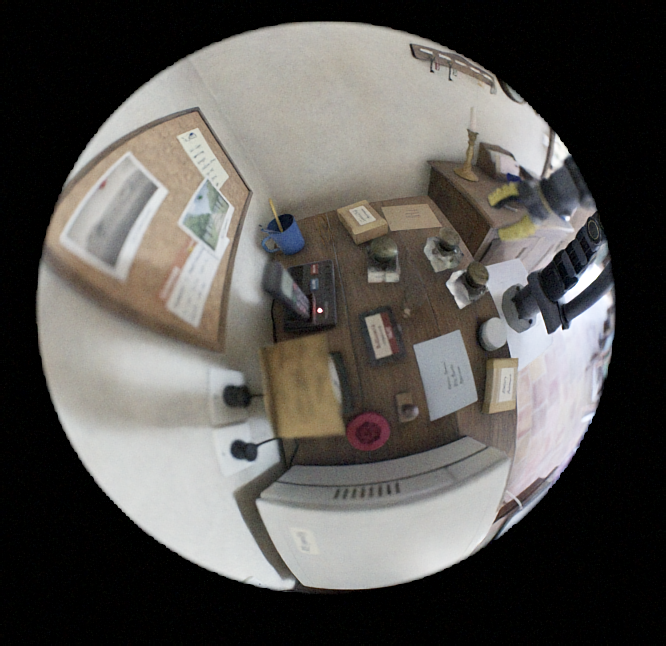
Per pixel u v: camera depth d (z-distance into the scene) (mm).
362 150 477
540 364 615
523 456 355
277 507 126
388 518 94
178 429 130
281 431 192
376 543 70
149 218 126
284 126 365
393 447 261
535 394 551
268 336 427
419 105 263
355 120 362
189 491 85
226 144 304
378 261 356
